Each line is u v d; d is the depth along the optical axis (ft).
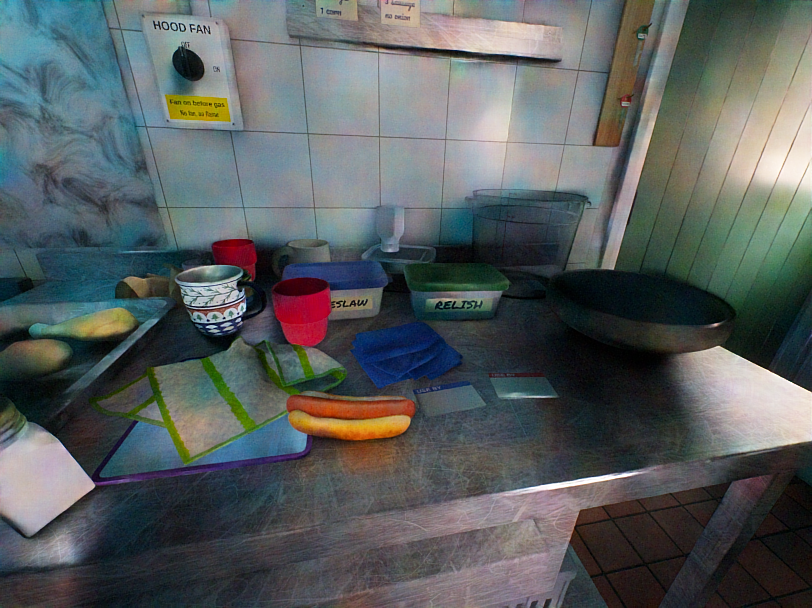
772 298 3.958
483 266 2.183
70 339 1.660
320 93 2.269
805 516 4.129
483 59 2.374
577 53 2.474
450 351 1.578
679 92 2.768
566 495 1.032
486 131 2.570
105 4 1.905
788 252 3.714
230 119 2.119
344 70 2.244
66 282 2.366
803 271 3.877
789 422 1.271
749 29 2.675
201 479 0.979
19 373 1.301
